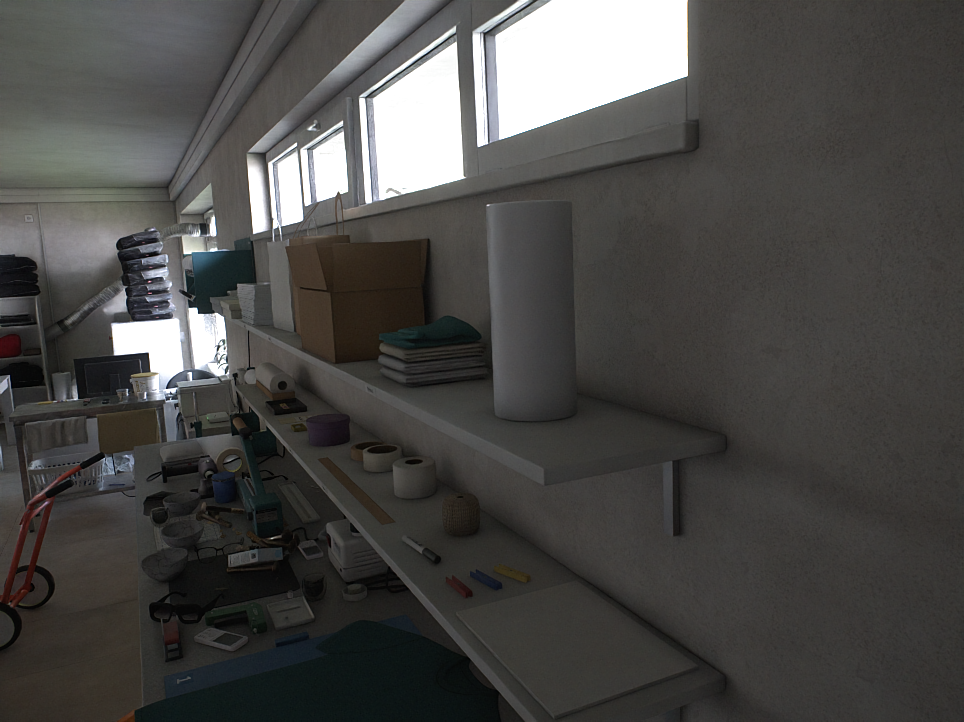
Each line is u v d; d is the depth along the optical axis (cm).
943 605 68.9
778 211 81.6
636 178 103.3
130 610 405.2
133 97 445.8
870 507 74.9
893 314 70.5
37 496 373.7
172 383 728.5
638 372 107.4
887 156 69.4
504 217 100.4
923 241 67.1
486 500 161.2
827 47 74.0
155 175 837.0
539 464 83.1
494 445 92.4
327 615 196.6
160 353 759.2
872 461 74.1
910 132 67.2
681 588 103.5
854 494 76.4
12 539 520.6
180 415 439.9
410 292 174.7
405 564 136.2
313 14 250.2
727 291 89.8
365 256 167.2
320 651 177.8
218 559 236.3
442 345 138.8
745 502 90.6
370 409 236.4
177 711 155.6
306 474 325.9
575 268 119.7
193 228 882.0
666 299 100.2
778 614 87.6
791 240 80.4
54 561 478.0
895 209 69.2
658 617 109.1
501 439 94.9
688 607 102.6
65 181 856.0
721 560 95.6
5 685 337.1
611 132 120.4
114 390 594.1
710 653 99.4
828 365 77.7
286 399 292.2
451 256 164.9
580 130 128.3
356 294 169.3
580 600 118.3
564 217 101.4
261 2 291.7
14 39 324.3
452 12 175.2
